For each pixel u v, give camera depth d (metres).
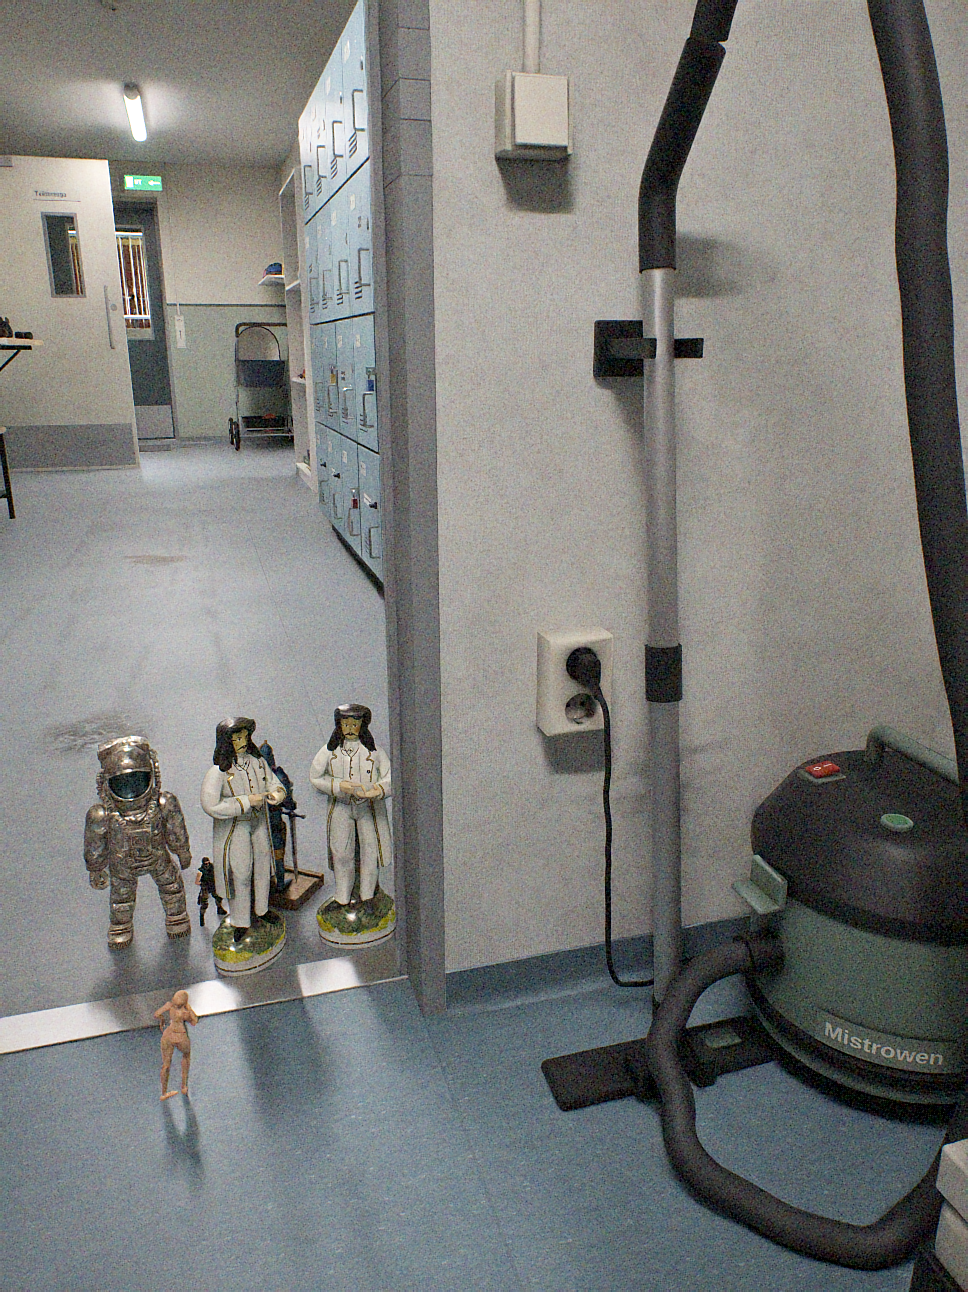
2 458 4.814
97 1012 1.231
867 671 1.279
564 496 1.082
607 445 1.079
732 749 1.251
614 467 1.090
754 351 1.099
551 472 1.069
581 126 0.972
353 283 3.118
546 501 1.077
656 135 0.908
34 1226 0.935
